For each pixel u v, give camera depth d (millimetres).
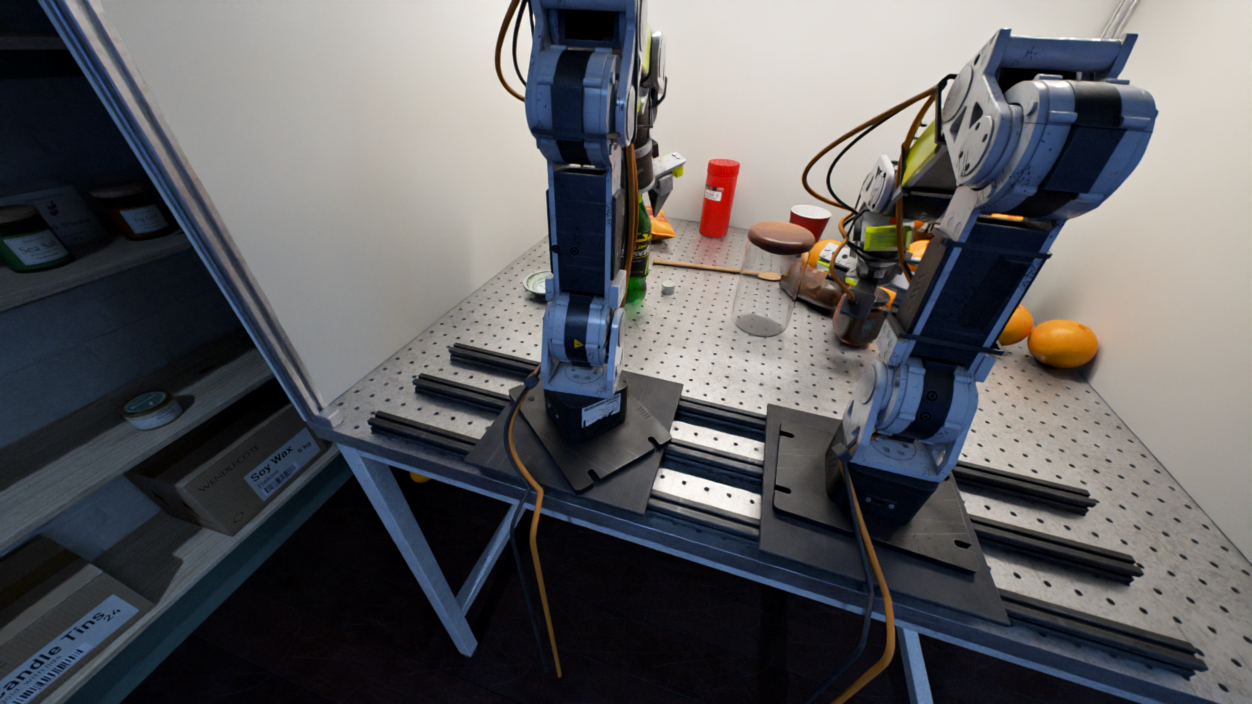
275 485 1170
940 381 334
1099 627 351
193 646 1023
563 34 324
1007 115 254
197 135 361
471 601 956
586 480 424
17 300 670
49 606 795
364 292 557
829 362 661
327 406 514
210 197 379
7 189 759
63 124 850
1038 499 463
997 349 323
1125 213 645
